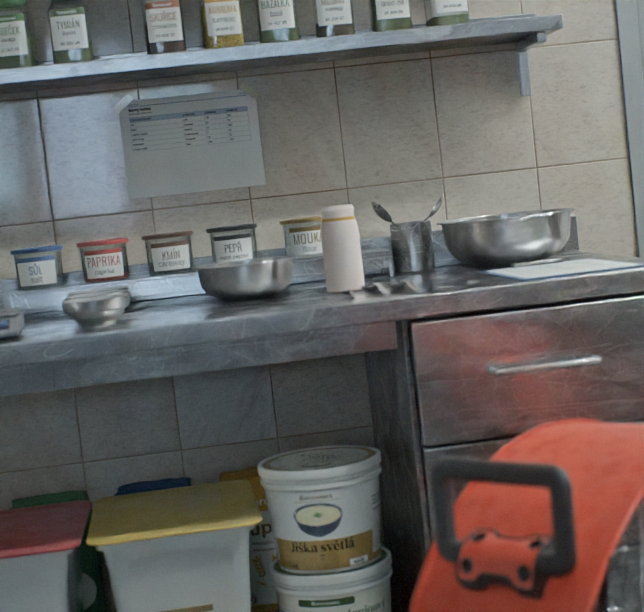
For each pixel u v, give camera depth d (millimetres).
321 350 2435
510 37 2997
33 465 3091
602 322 2457
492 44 3116
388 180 3133
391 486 2886
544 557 1453
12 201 3048
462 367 2436
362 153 3123
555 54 3154
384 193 3134
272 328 2394
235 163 3092
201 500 2703
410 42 2888
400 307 2415
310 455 2642
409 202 3141
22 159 3044
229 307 2601
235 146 3090
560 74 3159
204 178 3087
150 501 2745
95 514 2679
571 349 2454
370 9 2975
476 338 2435
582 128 3172
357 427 3163
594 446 1622
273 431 3143
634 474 1526
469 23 2898
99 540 2462
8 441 3081
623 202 3194
